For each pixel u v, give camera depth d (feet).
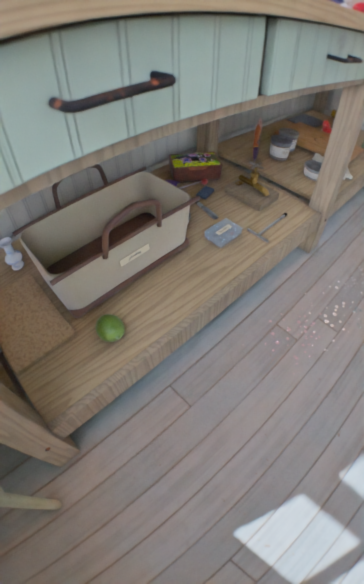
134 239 2.339
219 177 3.735
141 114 0.956
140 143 1.099
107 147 1.010
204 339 3.081
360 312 3.269
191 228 3.165
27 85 0.646
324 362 2.889
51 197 3.307
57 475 2.220
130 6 0.597
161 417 2.577
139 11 0.623
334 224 4.283
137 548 1.876
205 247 2.982
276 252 2.946
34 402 1.992
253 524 1.990
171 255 2.850
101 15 0.572
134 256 2.460
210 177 3.714
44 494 2.105
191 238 3.065
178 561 1.817
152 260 2.714
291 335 3.101
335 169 2.917
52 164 0.848
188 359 2.941
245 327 3.169
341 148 2.727
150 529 1.978
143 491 2.173
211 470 2.284
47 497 2.092
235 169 3.969
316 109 5.853
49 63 0.645
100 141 0.916
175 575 1.743
